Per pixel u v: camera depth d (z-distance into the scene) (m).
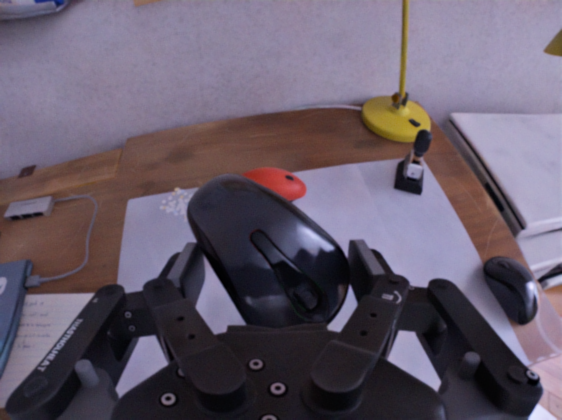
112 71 0.440
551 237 0.399
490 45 0.497
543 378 0.829
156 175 0.462
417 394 0.063
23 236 0.397
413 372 0.274
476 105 0.624
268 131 0.515
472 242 0.367
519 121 0.532
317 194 0.425
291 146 0.489
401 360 0.284
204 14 0.404
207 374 0.063
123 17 0.375
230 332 0.089
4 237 0.396
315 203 0.415
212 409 0.059
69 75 0.420
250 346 0.083
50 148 0.519
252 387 0.068
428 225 0.386
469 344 0.076
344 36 0.470
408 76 0.547
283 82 0.526
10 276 0.330
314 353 0.080
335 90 0.555
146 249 0.379
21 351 0.288
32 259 0.370
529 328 0.286
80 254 0.376
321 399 0.060
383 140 0.494
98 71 0.432
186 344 0.075
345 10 0.431
